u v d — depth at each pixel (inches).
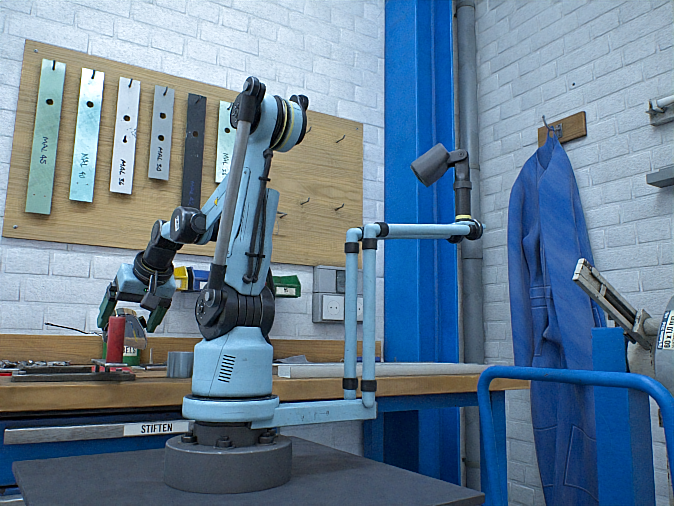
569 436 70.84
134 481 25.70
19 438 33.10
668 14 66.94
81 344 59.38
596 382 36.58
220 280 25.29
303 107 28.21
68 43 63.67
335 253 78.07
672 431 32.39
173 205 67.03
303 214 76.21
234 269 26.89
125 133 64.17
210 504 22.38
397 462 75.31
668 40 66.67
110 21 66.57
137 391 36.68
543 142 81.07
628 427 48.88
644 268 66.89
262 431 26.63
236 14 75.56
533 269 75.35
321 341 74.54
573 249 70.49
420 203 82.45
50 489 23.99
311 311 75.60
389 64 86.45
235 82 74.12
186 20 71.65
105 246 62.54
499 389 53.75
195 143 68.44
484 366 55.70
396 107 83.64
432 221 83.22
